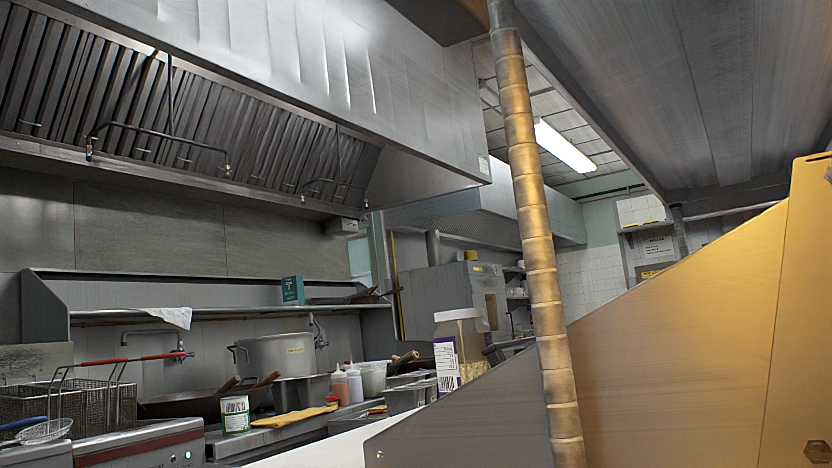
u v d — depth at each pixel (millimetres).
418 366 3518
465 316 986
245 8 2025
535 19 668
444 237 6518
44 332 2218
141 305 2732
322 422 2195
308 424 2127
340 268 4243
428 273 5400
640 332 470
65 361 2072
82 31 2330
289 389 2521
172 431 1669
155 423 1840
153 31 1660
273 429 1974
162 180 2806
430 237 5814
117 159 2633
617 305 480
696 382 447
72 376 2056
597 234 8534
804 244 416
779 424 414
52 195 2515
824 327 406
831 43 824
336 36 2509
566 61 788
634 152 1286
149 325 2748
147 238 2893
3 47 2127
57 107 2366
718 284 446
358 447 712
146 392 2671
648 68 842
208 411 2050
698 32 702
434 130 3207
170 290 2886
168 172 2842
